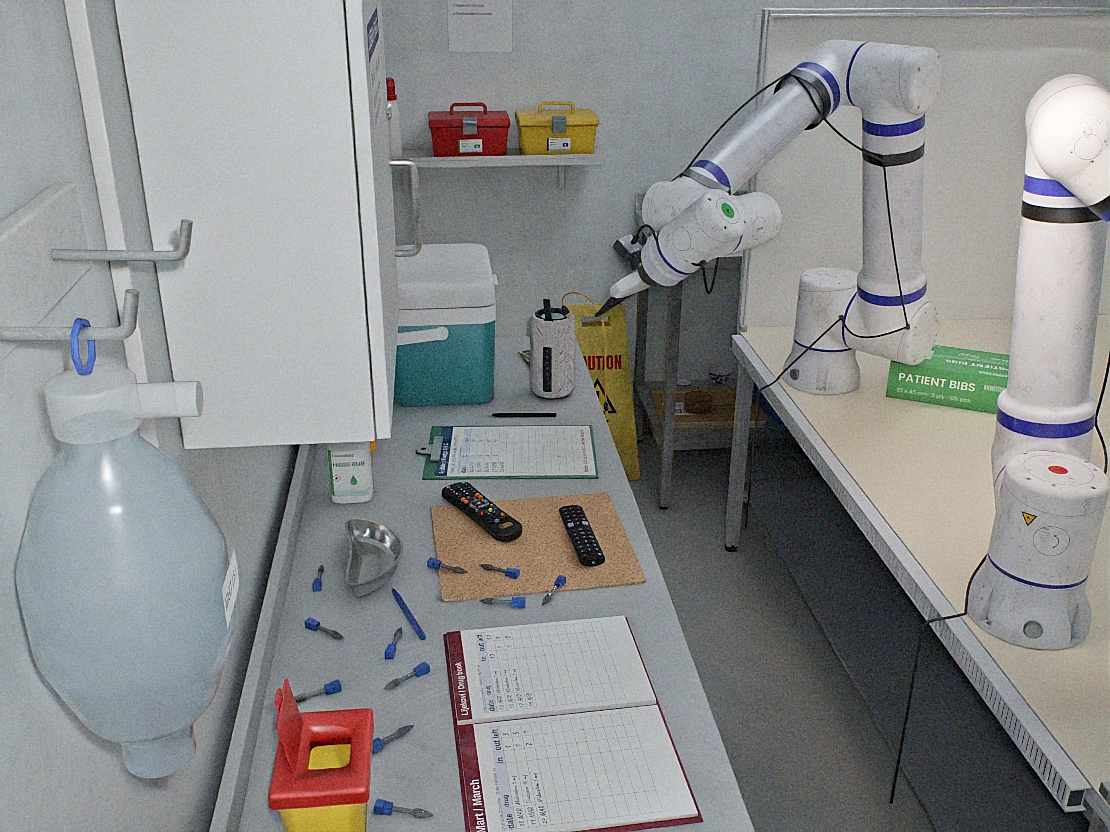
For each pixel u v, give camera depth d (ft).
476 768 4.257
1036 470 5.726
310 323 3.783
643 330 12.990
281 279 3.706
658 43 11.852
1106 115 4.948
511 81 11.850
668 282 6.563
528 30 11.647
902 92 7.240
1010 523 5.759
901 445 8.092
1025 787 7.209
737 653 9.733
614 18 11.693
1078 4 12.175
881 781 8.296
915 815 7.983
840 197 9.968
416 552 5.750
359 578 5.508
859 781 8.296
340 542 5.839
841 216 10.046
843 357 8.892
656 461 13.162
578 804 4.087
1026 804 7.070
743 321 10.313
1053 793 5.068
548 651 4.922
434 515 6.074
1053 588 5.739
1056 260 5.660
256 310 3.742
